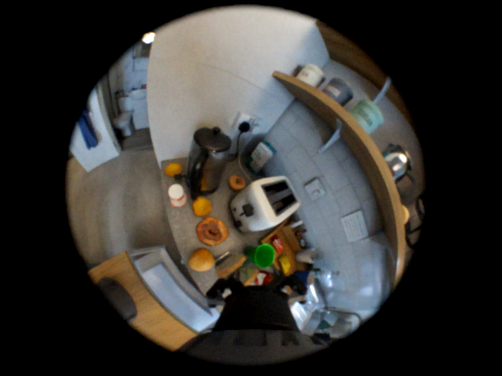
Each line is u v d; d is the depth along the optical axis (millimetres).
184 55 77
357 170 236
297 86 180
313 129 343
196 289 571
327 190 361
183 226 284
